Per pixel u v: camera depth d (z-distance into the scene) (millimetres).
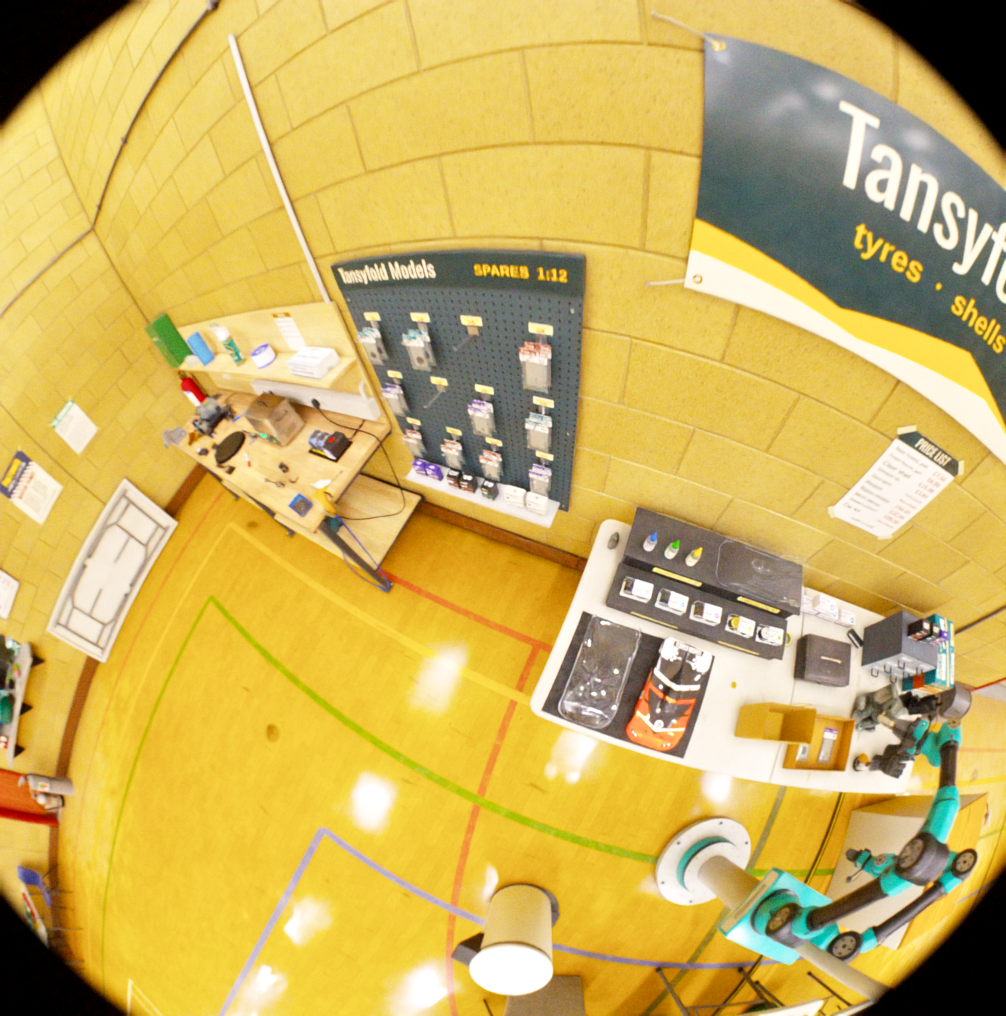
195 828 1151
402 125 447
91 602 1789
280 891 986
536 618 1848
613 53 210
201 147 476
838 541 833
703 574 971
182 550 2452
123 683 1754
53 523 1397
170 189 639
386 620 1941
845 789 542
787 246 370
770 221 353
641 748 850
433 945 845
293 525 2093
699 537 1038
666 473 1061
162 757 1430
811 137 171
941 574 563
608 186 462
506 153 468
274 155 538
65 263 791
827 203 251
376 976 663
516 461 1348
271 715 1657
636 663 996
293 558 2250
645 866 1025
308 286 1007
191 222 810
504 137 436
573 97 319
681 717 840
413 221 683
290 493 1417
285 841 1203
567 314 742
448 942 859
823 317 426
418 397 1277
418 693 1696
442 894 1054
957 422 304
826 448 647
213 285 1159
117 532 2052
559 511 1561
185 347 1843
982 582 399
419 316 930
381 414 1504
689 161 347
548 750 1465
